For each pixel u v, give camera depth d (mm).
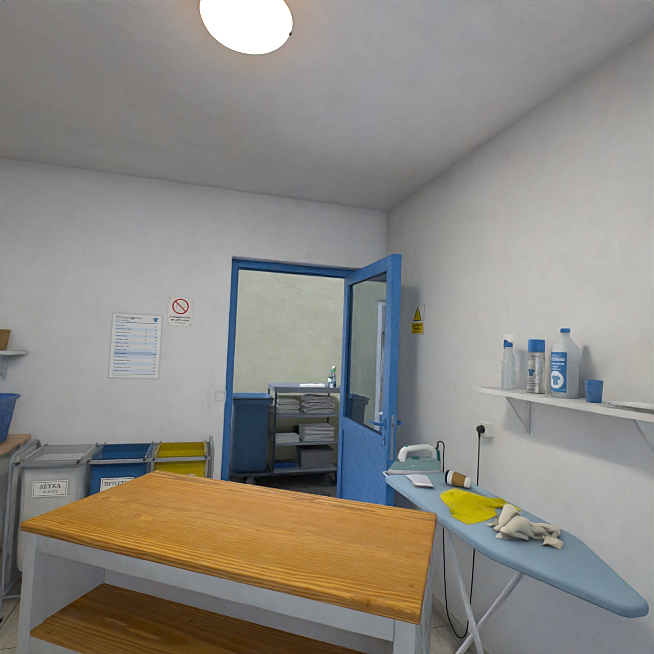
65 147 2487
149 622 1378
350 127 2136
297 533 1339
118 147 2460
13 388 2636
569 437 1647
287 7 1394
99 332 2785
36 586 1337
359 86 1799
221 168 2699
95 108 2052
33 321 2681
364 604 994
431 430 2607
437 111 1963
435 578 2480
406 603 991
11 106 2063
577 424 1615
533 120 1920
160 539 1262
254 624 1389
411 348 2908
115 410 2793
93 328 2776
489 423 2061
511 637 1882
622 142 1500
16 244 2672
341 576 1097
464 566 2227
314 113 2020
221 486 1750
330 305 5240
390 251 3319
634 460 1400
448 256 2528
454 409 2387
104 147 2467
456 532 1482
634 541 1386
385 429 2510
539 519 1589
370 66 1669
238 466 4319
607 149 1555
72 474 2359
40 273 2703
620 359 1464
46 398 2684
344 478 3171
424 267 2796
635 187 1446
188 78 1790
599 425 1527
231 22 1363
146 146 2433
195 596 1469
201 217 3000
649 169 1403
